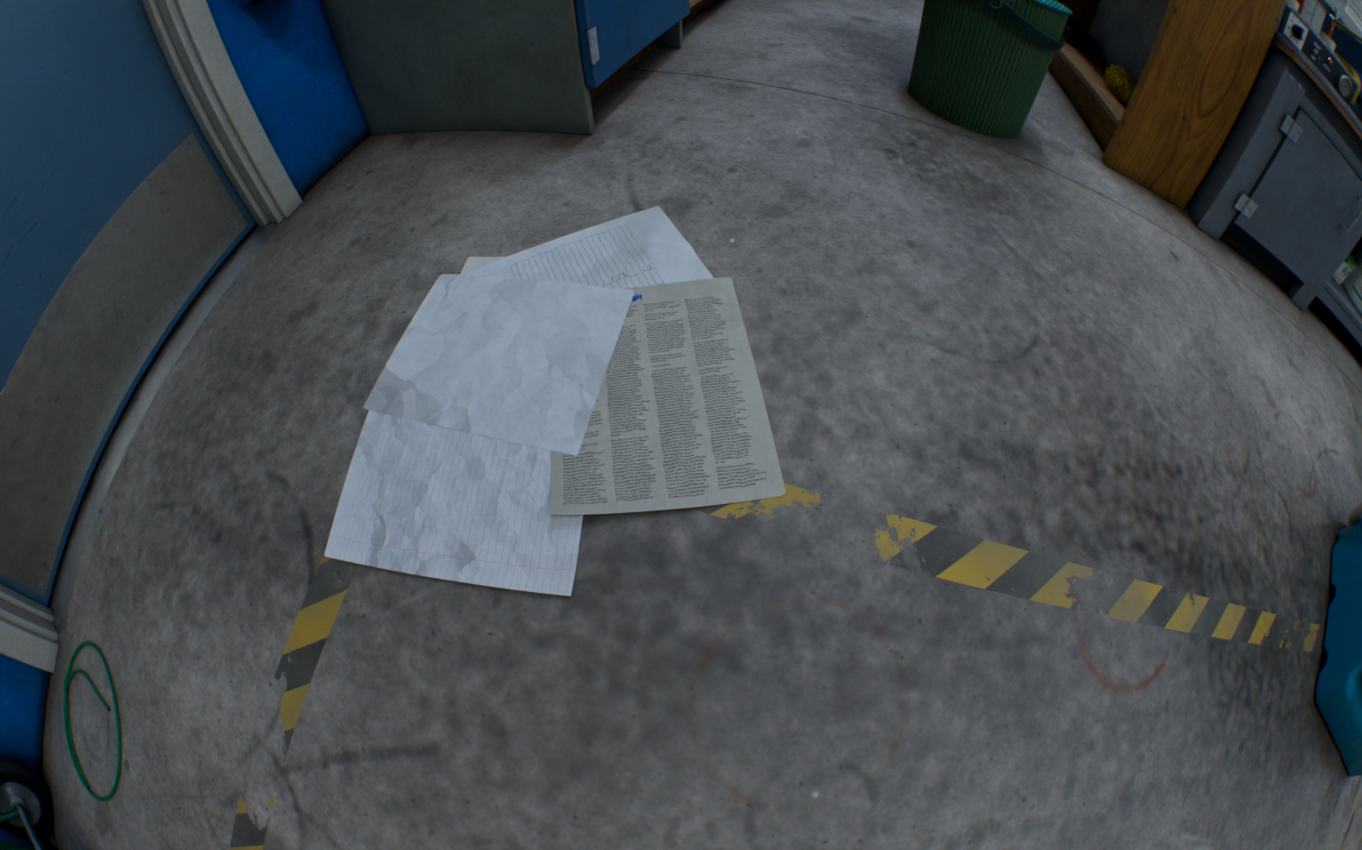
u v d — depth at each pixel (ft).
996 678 1.220
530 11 1.922
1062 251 2.130
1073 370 1.752
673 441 1.625
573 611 1.373
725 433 1.636
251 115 1.838
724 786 1.130
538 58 2.176
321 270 2.141
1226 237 2.394
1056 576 1.353
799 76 3.003
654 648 1.322
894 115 2.745
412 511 1.516
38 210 0.792
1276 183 1.625
